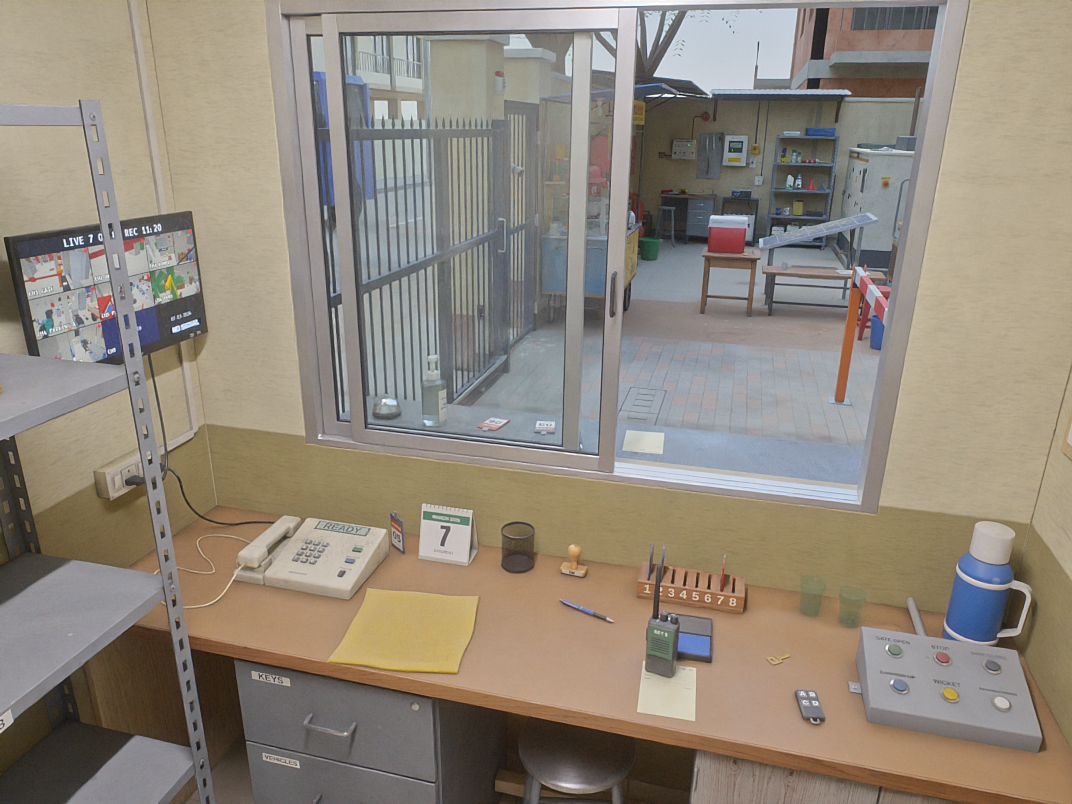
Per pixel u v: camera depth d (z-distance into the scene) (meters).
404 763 1.601
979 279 1.494
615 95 1.558
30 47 1.475
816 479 1.881
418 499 1.987
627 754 1.664
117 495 1.752
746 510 1.770
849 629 1.666
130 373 1.317
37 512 1.594
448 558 1.892
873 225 9.869
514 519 1.934
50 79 1.524
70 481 1.668
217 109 1.778
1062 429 1.518
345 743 1.626
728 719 1.406
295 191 1.798
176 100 1.797
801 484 1.791
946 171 1.449
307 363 1.941
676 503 1.808
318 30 1.695
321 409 2.012
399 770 1.611
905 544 1.702
